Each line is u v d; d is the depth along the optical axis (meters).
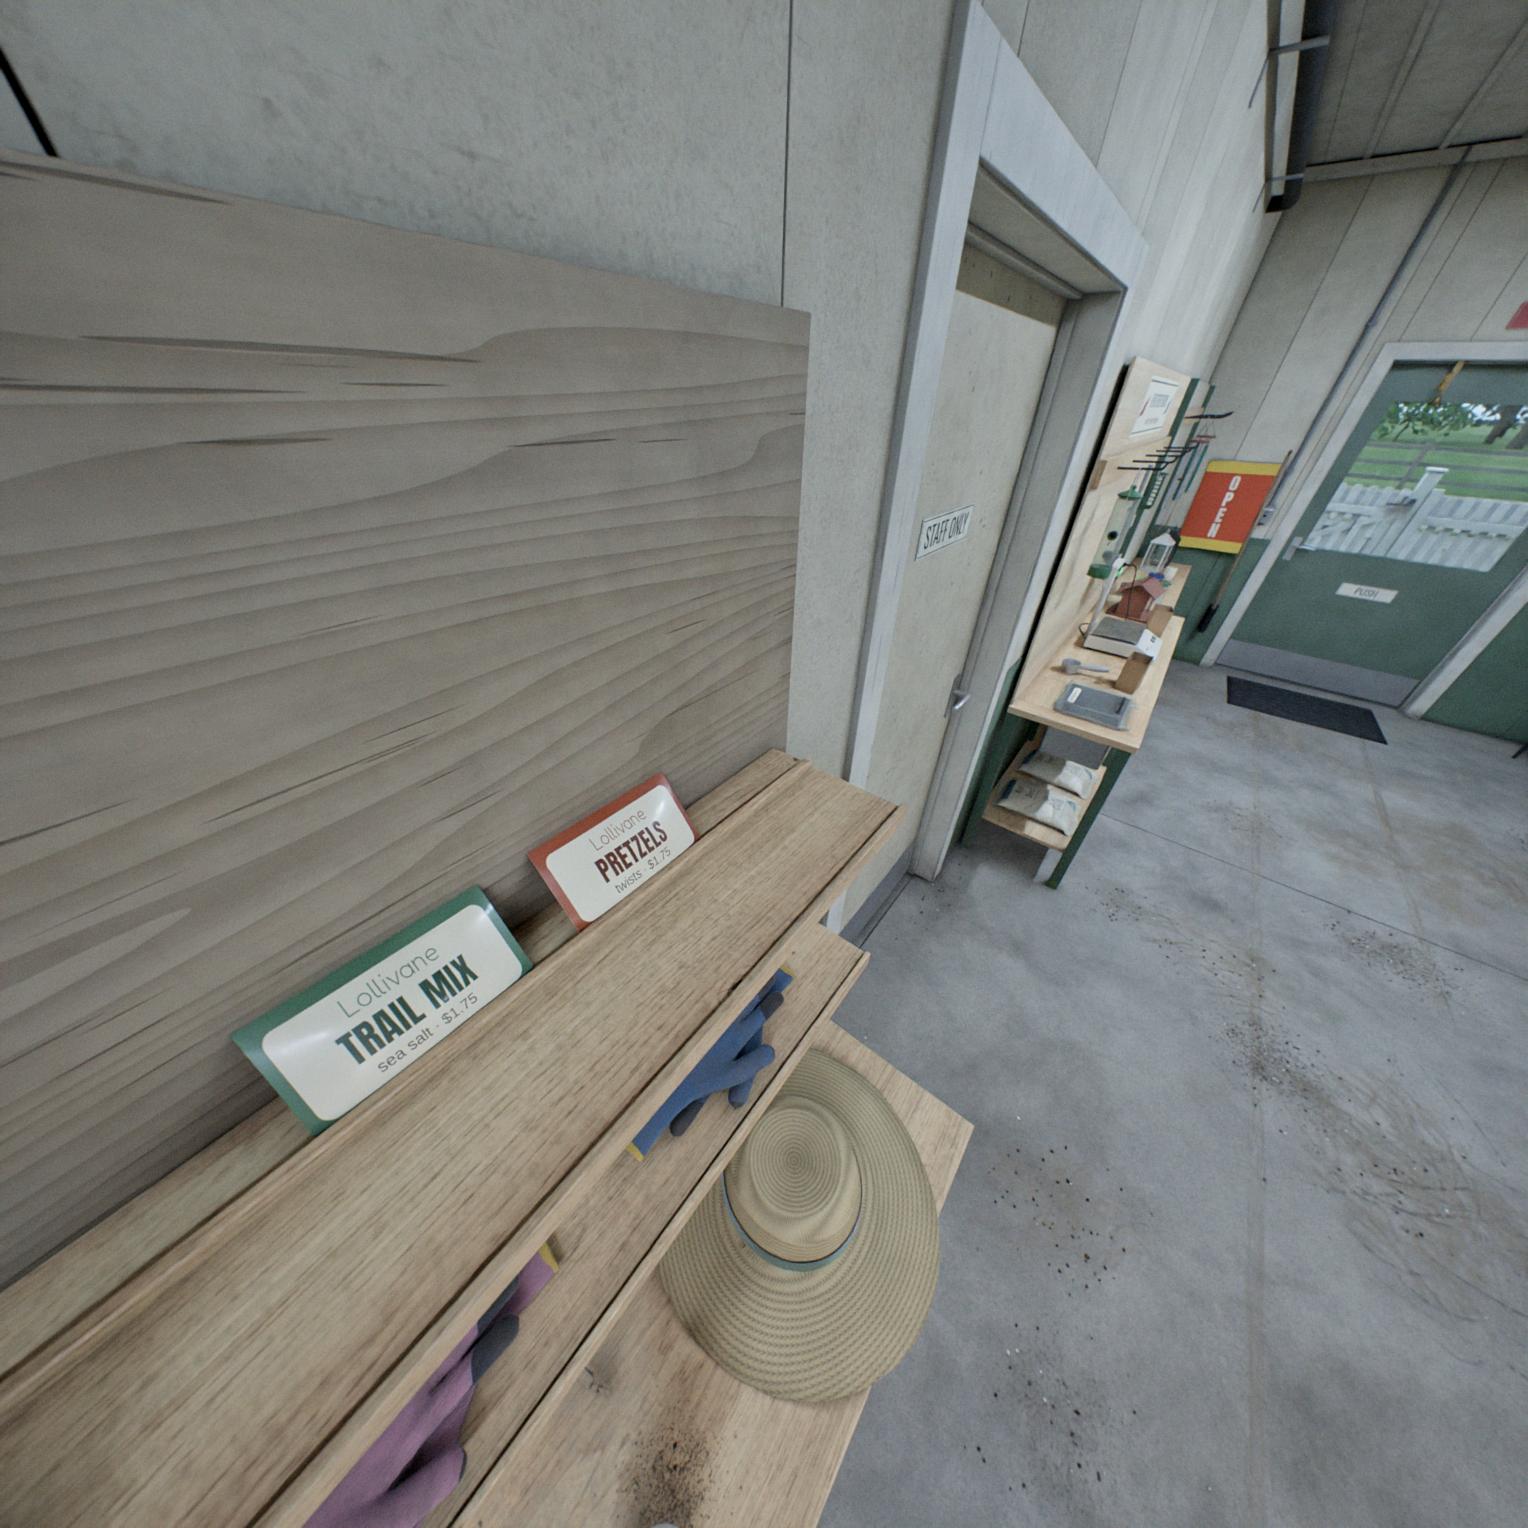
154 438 0.189
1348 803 2.963
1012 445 1.320
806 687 0.728
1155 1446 1.120
